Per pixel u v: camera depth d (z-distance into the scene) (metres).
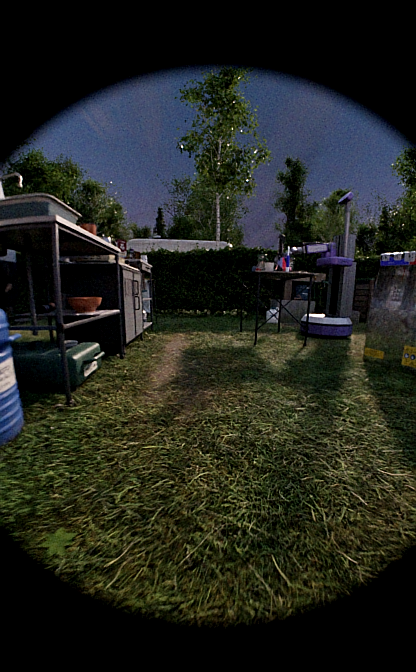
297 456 0.752
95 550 0.430
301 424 0.928
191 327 3.470
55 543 0.424
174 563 0.395
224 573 0.404
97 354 1.389
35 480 0.597
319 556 0.426
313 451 0.775
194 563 0.419
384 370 1.658
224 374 1.519
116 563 0.399
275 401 1.136
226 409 1.063
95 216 26.311
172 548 0.449
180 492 0.597
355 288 4.873
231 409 1.049
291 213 30.224
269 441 0.825
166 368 1.609
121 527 0.472
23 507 0.500
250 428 0.887
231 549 0.446
